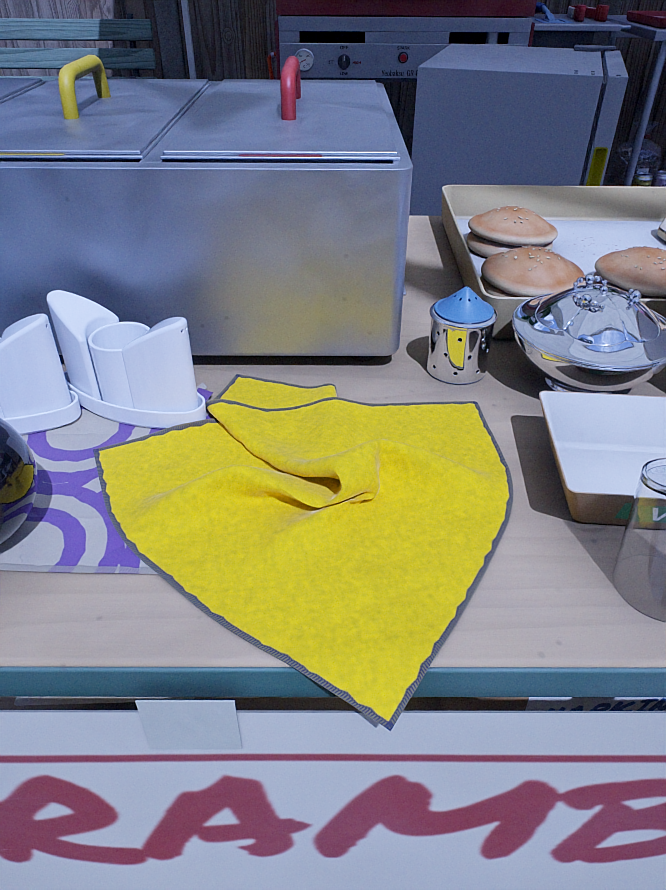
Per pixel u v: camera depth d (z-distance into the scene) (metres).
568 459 0.459
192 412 0.474
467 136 1.527
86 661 0.330
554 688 0.339
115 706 0.828
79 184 0.461
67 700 0.759
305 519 0.396
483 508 0.417
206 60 2.903
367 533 0.399
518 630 0.345
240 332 0.532
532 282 0.623
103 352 0.456
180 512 0.402
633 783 0.383
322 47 2.189
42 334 0.445
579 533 0.403
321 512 0.399
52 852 0.430
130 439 0.475
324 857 0.447
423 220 0.866
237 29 2.837
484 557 0.385
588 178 1.500
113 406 0.480
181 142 0.489
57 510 0.415
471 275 0.634
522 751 0.361
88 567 0.377
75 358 0.478
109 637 0.341
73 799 0.390
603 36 2.843
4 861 0.438
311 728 0.347
